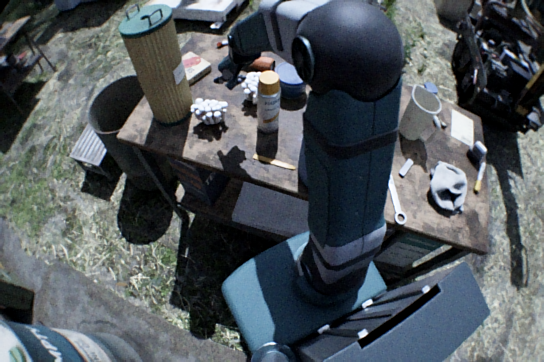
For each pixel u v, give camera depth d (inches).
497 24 66.26
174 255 61.74
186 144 34.46
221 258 62.11
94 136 63.40
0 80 72.54
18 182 66.84
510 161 77.91
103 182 68.44
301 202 54.14
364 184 11.59
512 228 67.22
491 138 81.38
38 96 83.24
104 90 51.35
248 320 20.84
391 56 7.81
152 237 63.15
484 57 67.93
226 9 91.23
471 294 12.36
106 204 65.88
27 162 70.21
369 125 9.72
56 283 55.63
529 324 54.32
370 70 7.93
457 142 36.80
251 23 14.24
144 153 39.58
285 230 51.71
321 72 8.42
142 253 61.38
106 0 115.30
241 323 20.78
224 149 34.32
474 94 70.86
